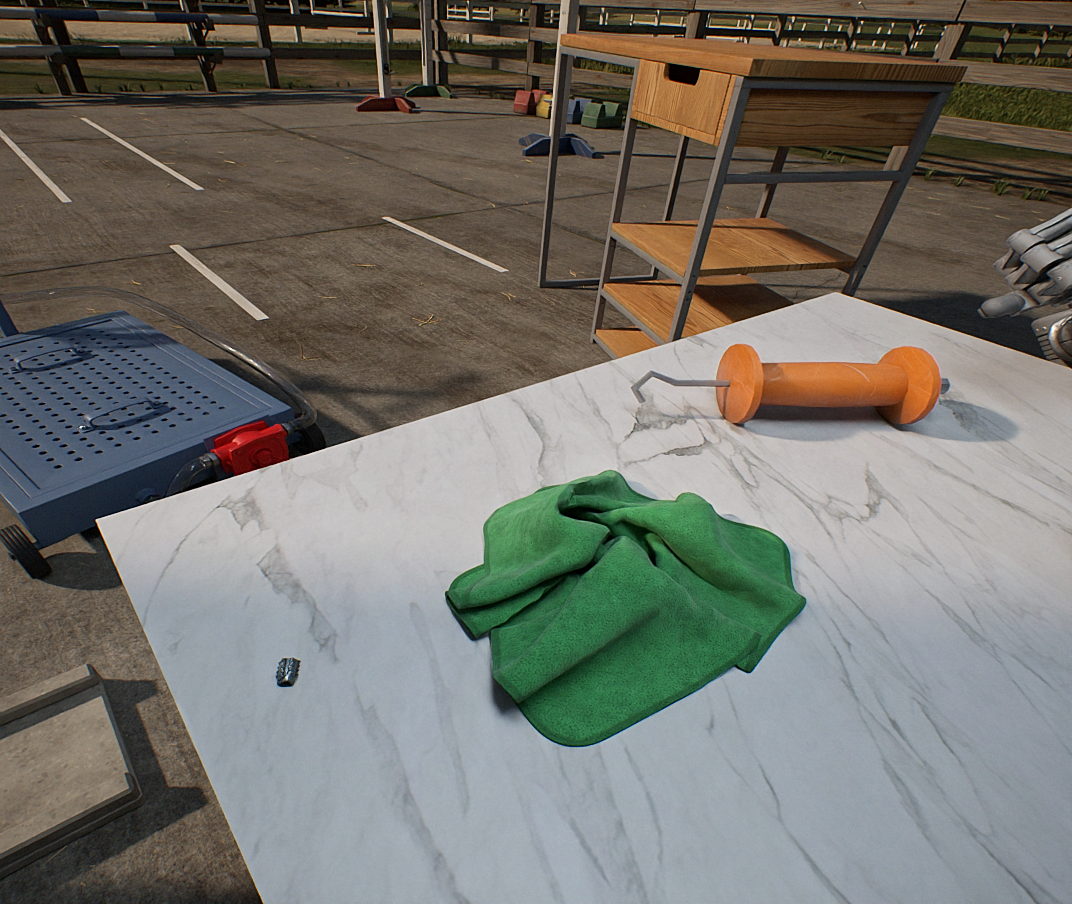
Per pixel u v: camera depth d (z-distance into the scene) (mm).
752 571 341
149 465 1256
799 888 235
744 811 257
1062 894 237
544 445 465
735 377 477
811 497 428
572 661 283
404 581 350
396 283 2551
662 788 263
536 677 275
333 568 356
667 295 1945
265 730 276
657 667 307
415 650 314
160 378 1535
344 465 435
